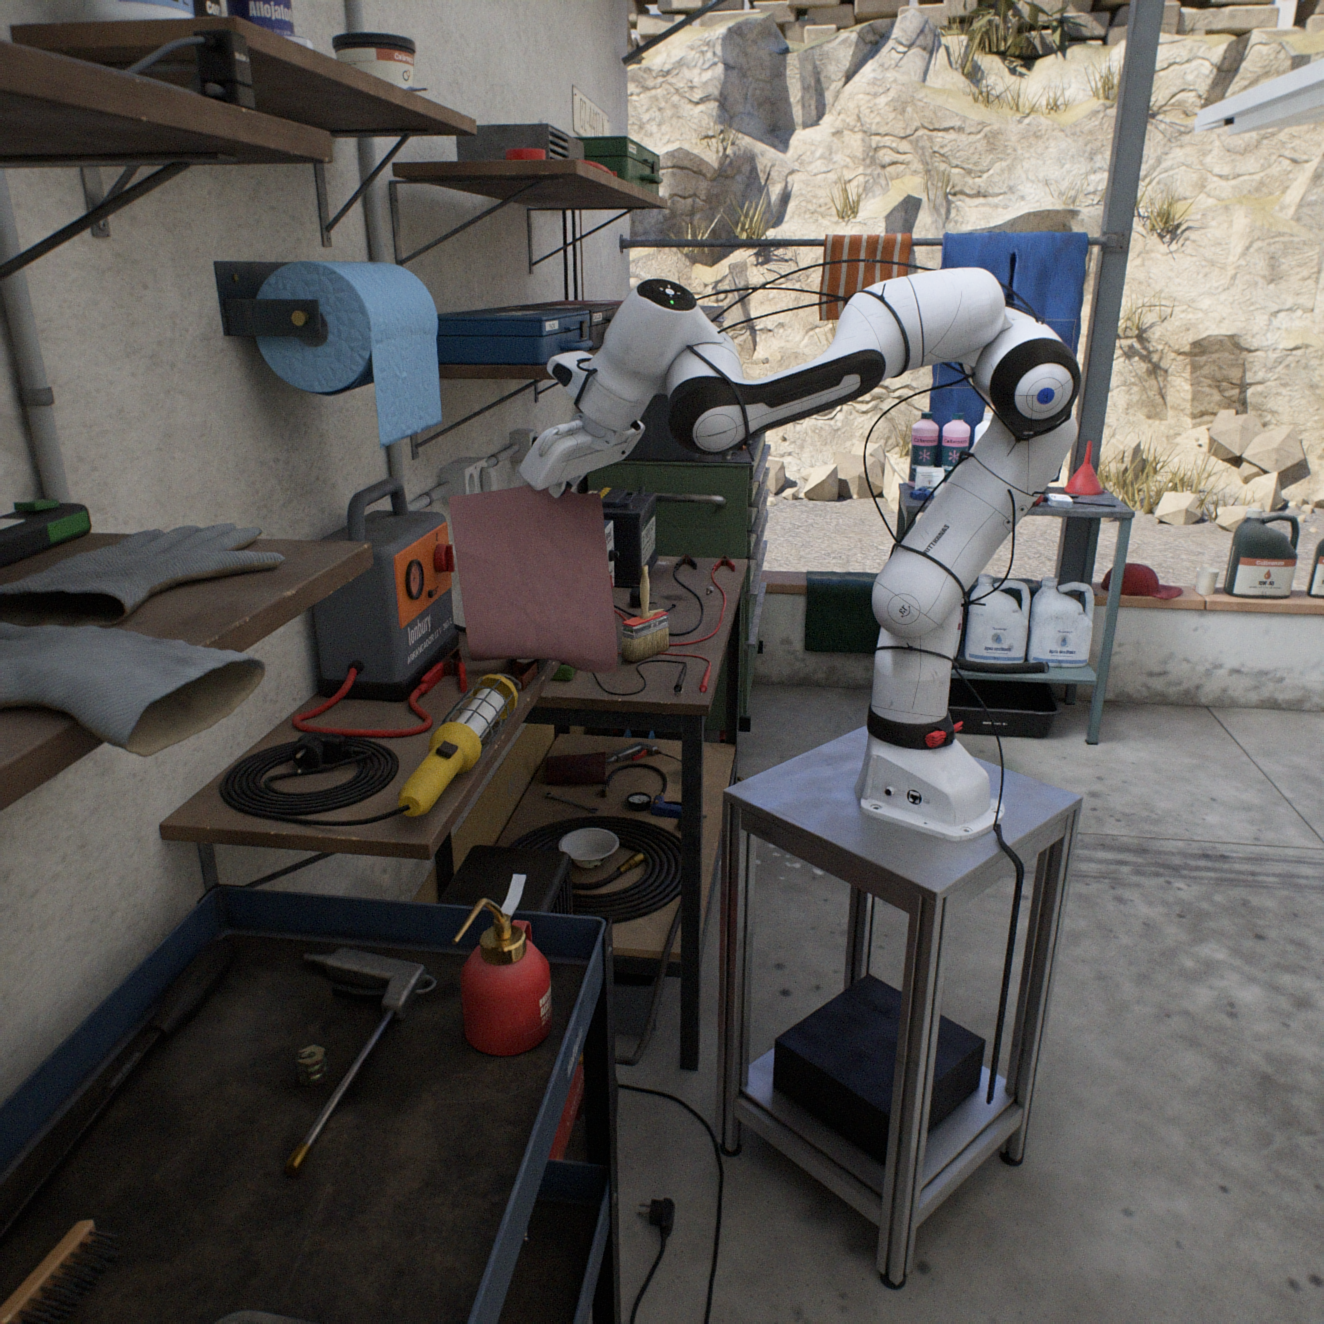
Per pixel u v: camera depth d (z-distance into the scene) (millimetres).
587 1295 1058
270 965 1085
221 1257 764
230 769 1220
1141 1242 1689
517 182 1664
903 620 1389
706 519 2965
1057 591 3474
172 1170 838
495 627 1456
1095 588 3743
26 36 861
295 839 1094
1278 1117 1937
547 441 1268
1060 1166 1832
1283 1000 2246
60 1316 721
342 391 1263
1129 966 2357
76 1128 857
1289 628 3620
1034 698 3726
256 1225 790
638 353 1228
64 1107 899
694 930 1940
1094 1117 1938
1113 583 3263
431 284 1815
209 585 711
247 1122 885
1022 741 3479
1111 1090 2001
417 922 1103
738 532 2965
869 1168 1643
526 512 1420
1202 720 3638
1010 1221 1727
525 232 2368
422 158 1748
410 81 1331
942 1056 1733
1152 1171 1822
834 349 1220
